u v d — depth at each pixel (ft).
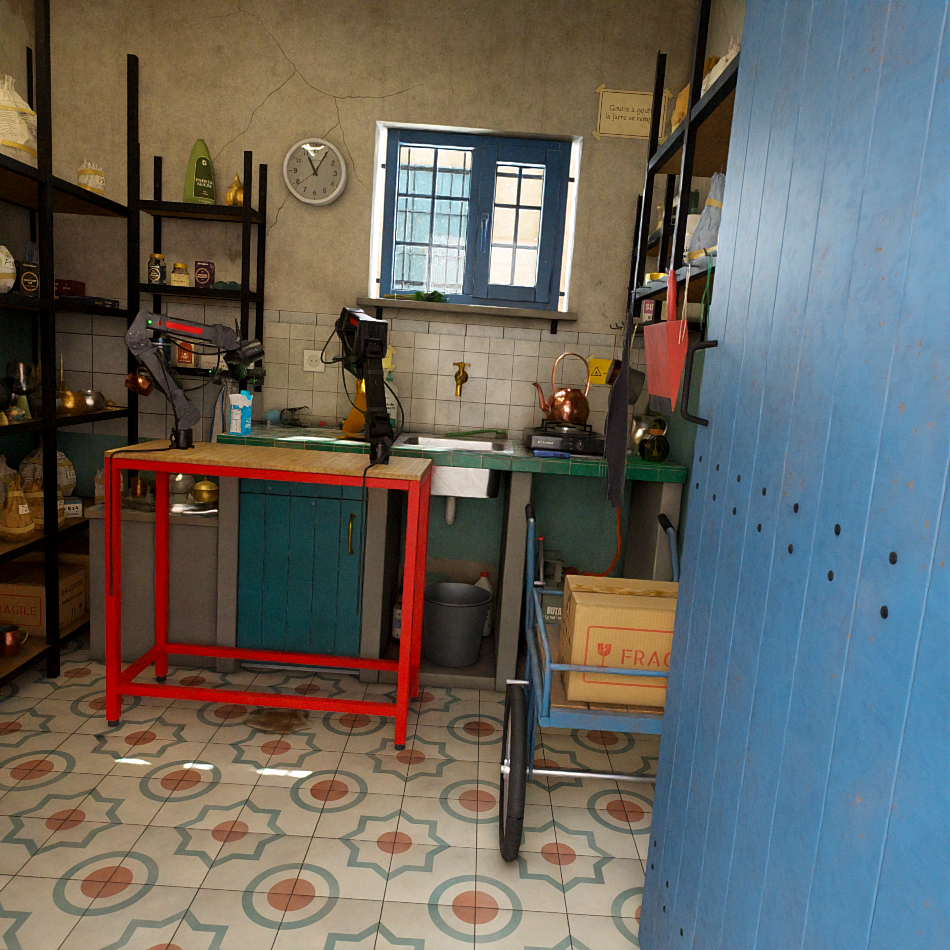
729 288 4.117
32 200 8.793
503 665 8.817
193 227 9.726
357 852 5.861
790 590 2.942
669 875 4.428
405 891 5.473
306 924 5.093
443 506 10.270
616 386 7.570
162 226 9.726
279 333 9.888
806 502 2.853
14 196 8.610
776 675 3.018
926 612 2.006
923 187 2.187
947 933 1.815
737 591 3.591
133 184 9.043
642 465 8.355
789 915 2.721
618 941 5.143
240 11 9.326
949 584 1.914
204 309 9.885
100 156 9.599
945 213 2.062
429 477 8.058
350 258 9.774
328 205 9.674
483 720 8.155
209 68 9.429
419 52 9.386
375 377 7.616
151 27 9.360
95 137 9.564
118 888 5.298
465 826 6.285
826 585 2.625
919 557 2.060
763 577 3.250
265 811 6.293
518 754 5.420
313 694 8.479
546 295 10.016
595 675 5.304
